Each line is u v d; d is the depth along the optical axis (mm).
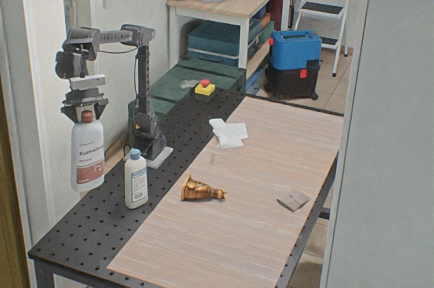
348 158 1778
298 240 2133
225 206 2283
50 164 2383
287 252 2079
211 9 4060
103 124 3749
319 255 3167
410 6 1532
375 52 1616
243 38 4076
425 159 1688
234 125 2781
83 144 1823
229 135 2697
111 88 3748
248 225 2194
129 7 3746
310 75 4477
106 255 2049
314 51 4394
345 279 1964
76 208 2256
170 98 3715
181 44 4564
